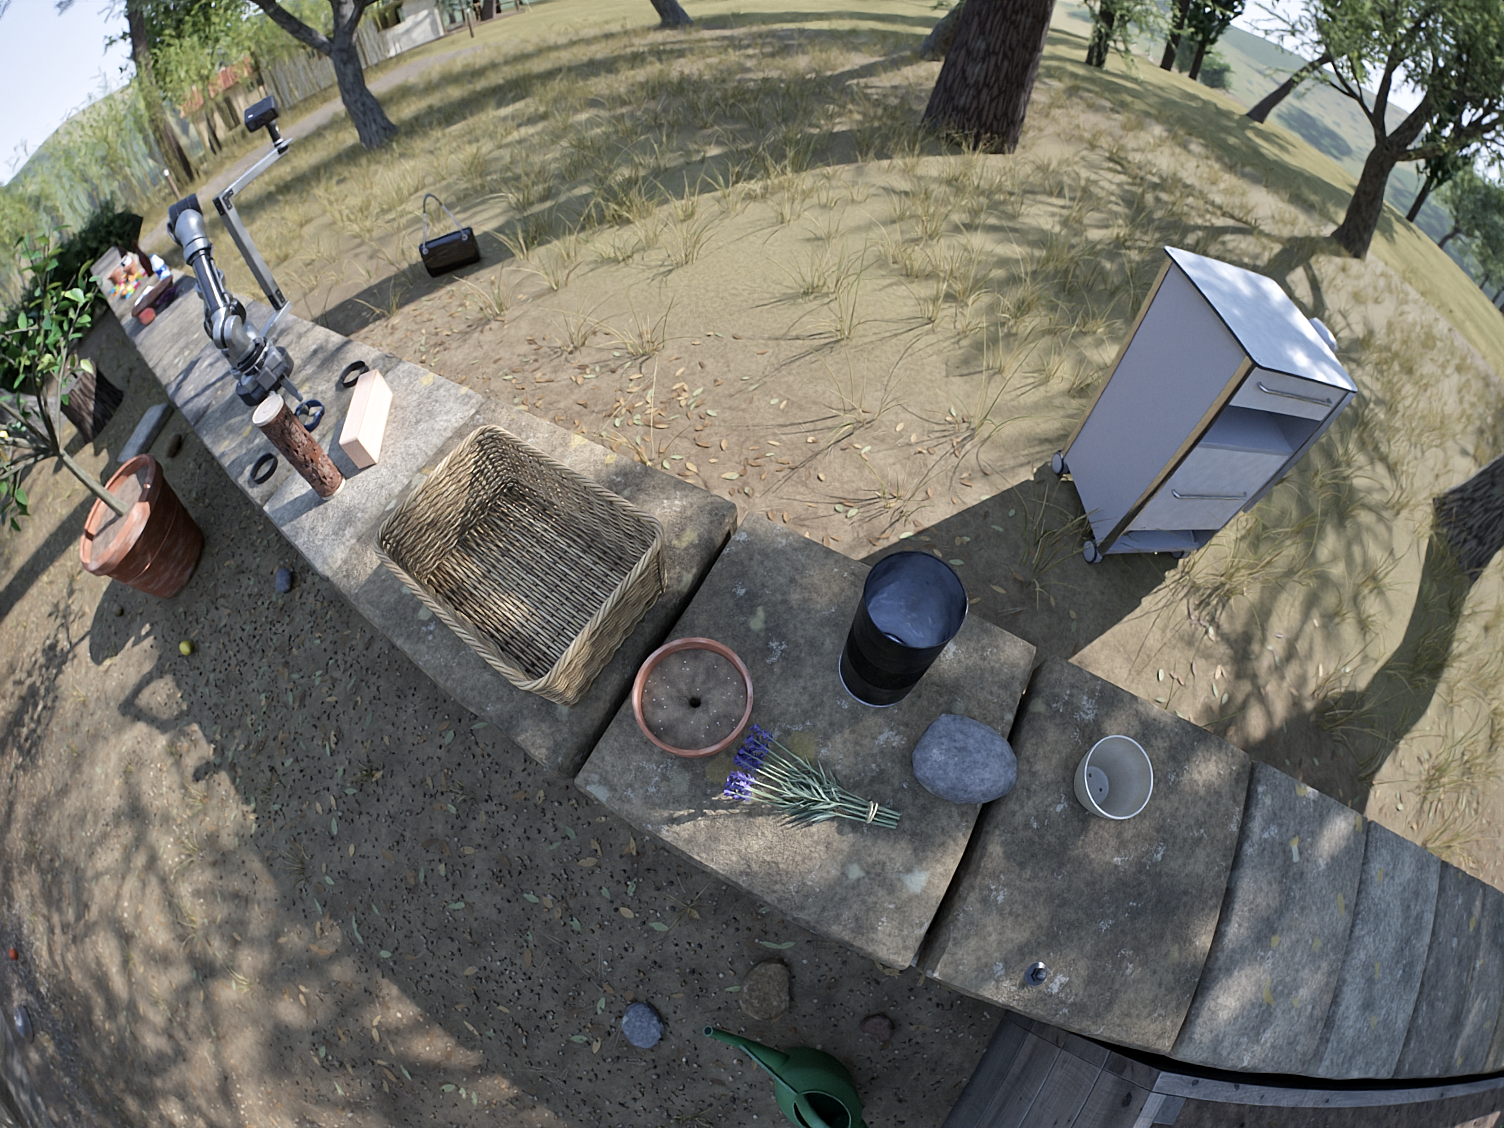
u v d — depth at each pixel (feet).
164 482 4.584
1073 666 2.228
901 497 5.568
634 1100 2.942
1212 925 1.603
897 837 1.918
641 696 1.908
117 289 6.053
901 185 8.893
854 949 1.740
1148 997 1.498
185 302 4.665
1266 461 3.576
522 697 2.190
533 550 2.513
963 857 2.013
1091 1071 1.959
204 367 3.670
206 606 4.962
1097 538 4.946
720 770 2.057
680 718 1.863
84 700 4.105
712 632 2.336
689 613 2.379
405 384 3.191
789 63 14.939
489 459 2.505
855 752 2.084
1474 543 4.646
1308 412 3.009
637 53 16.610
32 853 2.719
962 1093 2.905
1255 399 2.975
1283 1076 1.747
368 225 9.529
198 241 1.921
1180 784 1.932
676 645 1.946
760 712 2.168
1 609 4.744
